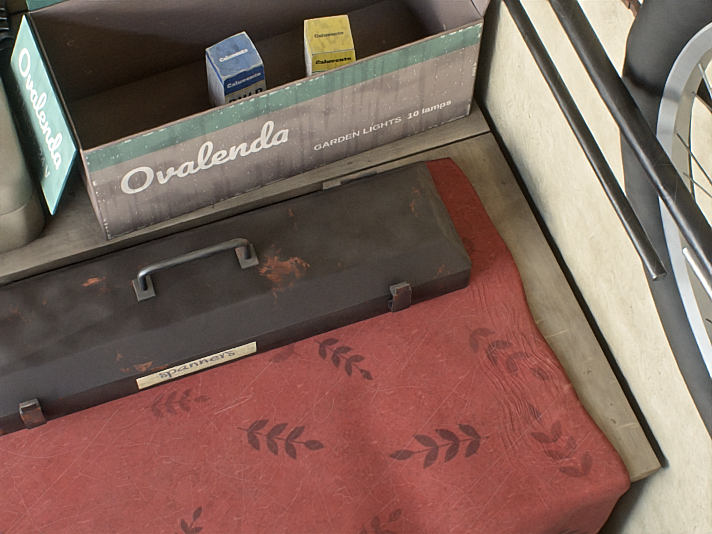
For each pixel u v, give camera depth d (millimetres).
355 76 1670
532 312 1698
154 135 1605
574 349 1671
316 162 1796
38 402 1561
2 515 1556
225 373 1649
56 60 1778
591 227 1618
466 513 1556
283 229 1649
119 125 1840
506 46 1720
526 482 1577
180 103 1859
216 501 1565
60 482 1577
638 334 1573
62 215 1770
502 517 1552
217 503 1564
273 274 1617
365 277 1632
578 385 1646
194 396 1634
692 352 1109
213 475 1582
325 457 1593
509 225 1764
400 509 1566
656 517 1696
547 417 1619
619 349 1648
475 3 1691
